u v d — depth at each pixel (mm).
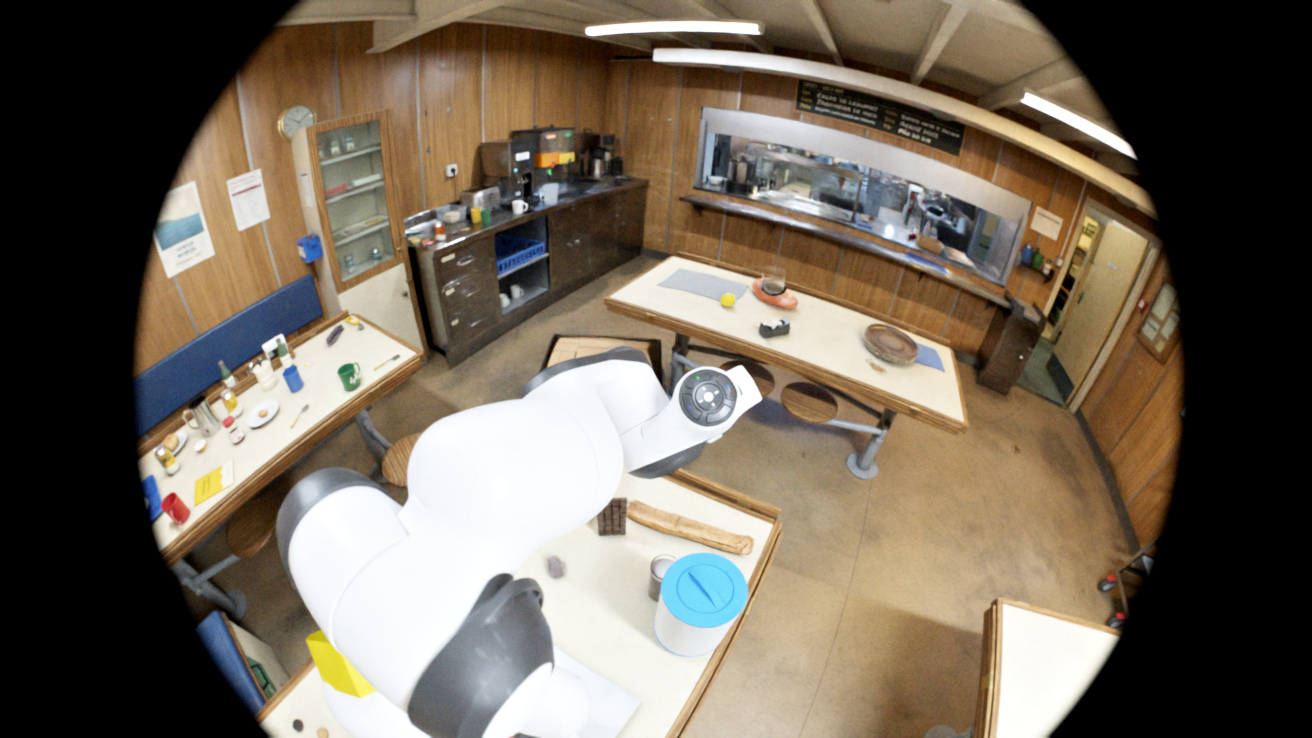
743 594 665
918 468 2253
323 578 159
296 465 1821
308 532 175
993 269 3241
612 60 3414
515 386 2621
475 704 141
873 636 1420
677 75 3280
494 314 2867
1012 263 2684
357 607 154
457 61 2116
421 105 2078
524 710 162
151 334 1014
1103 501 1920
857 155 3013
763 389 2040
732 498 1118
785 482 2148
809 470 2224
